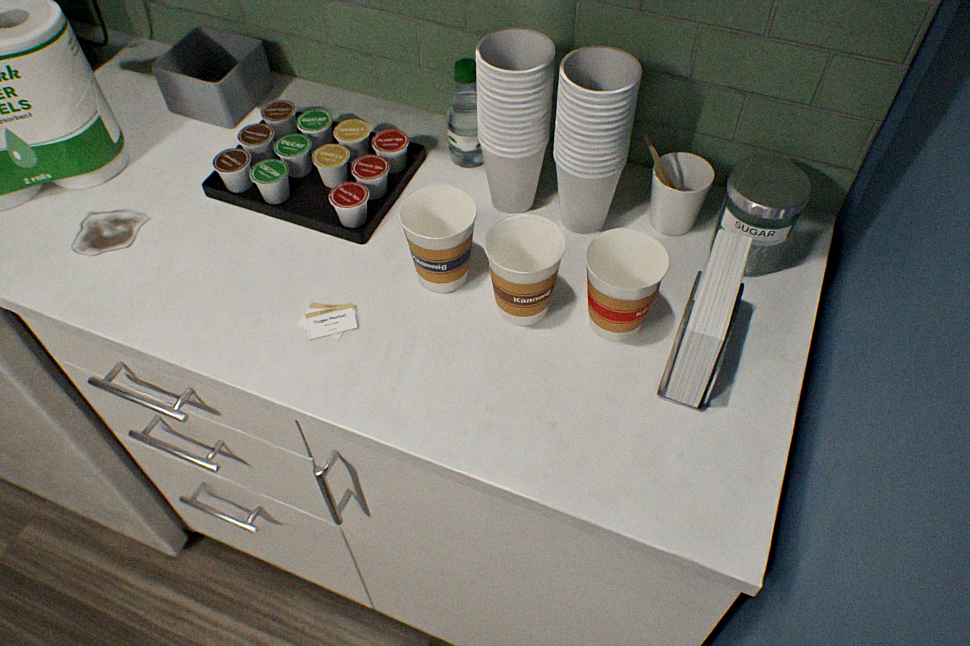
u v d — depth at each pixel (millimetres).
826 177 973
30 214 1031
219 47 1183
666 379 825
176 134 1131
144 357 900
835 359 823
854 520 567
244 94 1133
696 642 943
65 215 1028
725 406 832
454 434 815
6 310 1040
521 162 934
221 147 1112
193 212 1029
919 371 528
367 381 858
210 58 1208
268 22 1152
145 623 1574
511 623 1196
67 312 925
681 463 791
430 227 933
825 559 610
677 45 919
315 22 1115
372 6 1054
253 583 1622
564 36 971
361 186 987
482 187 1052
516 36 887
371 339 894
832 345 864
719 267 786
